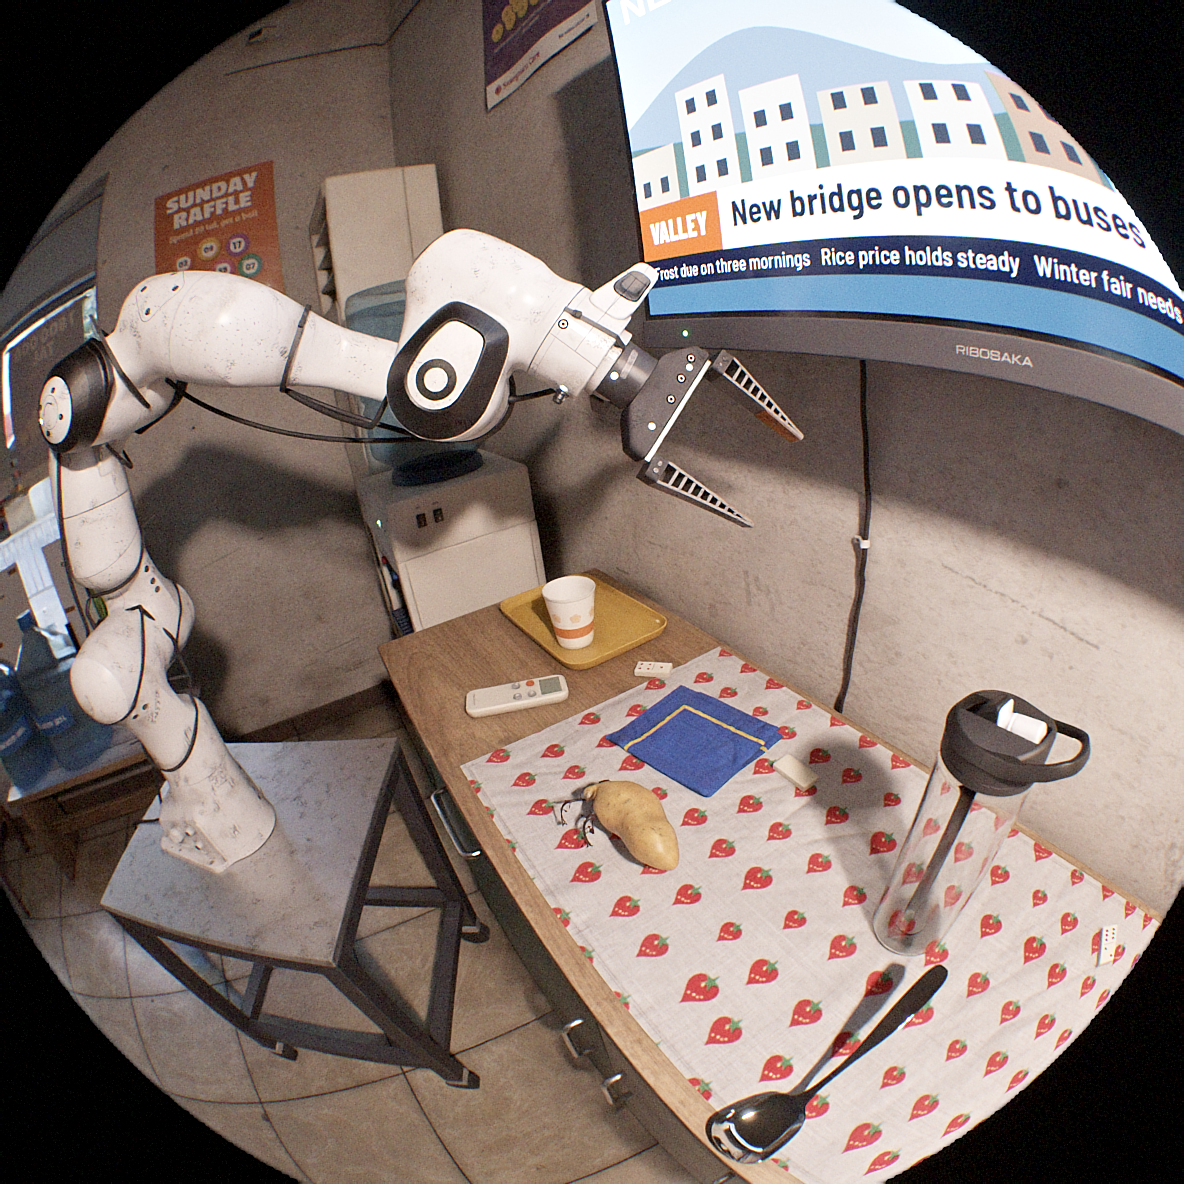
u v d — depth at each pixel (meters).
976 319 0.267
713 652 0.800
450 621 0.972
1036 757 0.242
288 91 1.112
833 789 0.542
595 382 0.442
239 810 0.669
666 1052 0.325
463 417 0.421
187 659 1.641
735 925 0.422
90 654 0.460
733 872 0.474
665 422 0.454
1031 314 0.232
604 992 0.381
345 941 0.577
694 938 0.417
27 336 1.002
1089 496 0.327
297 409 1.601
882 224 0.292
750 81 0.308
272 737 1.890
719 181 0.390
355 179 1.033
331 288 1.418
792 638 0.709
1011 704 0.276
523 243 0.952
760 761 0.598
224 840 0.645
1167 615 0.275
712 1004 0.358
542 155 0.791
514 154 0.860
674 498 0.836
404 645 0.914
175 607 0.610
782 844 0.492
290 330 0.438
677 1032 0.340
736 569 0.766
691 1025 0.344
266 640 1.786
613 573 1.079
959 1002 0.295
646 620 0.897
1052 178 0.165
